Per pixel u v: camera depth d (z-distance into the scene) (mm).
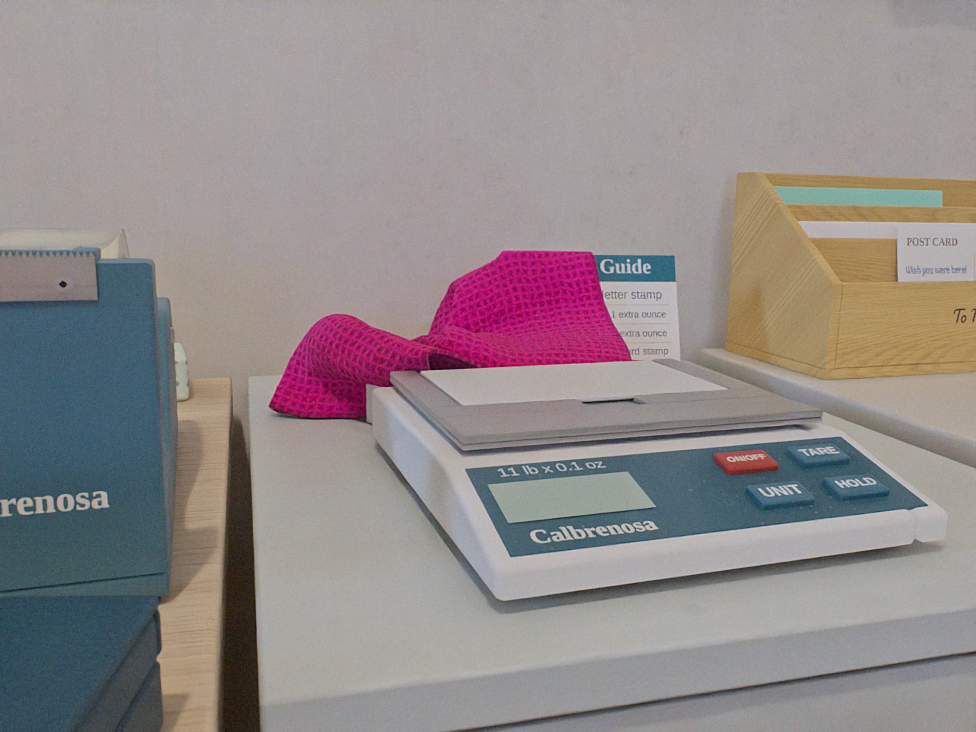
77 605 209
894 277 680
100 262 266
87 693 174
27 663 183
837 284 615
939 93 795
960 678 309
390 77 658
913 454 479
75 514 273
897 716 304
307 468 434
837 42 757
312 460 448
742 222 716
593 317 614
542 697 258
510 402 400
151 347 272
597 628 277
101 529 276
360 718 243
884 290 629
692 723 280
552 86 694
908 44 777
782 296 669
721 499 330
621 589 306
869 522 329
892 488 351
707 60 727
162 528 282
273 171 648
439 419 370
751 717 287
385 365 479
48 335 262
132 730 197
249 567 699
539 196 708
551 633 274
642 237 740
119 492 276
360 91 654
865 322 629
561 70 694
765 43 738
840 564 331
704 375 468
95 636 195
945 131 804
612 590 305
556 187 711
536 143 699
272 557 327
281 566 319
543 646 266
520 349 562
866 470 362
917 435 512
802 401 617
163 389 373
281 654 258
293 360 543
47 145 603
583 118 706
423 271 693
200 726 222
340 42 644
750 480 345
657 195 737
